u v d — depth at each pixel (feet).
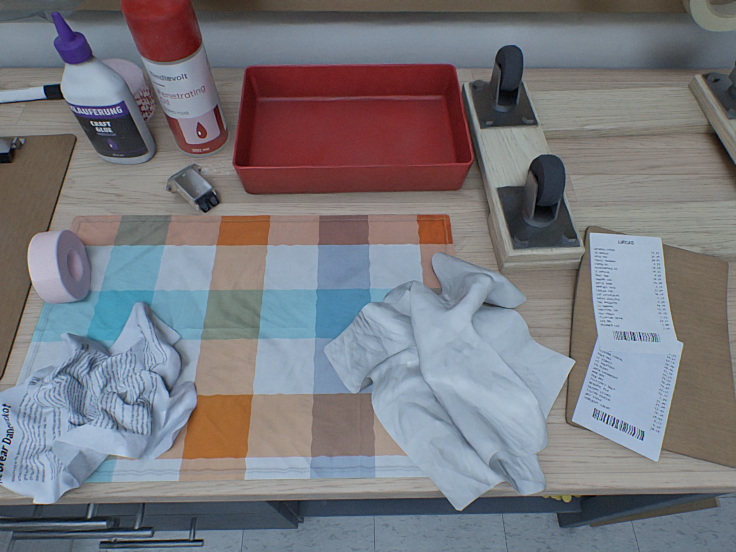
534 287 1.697
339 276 1.704
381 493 1.377
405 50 2.222
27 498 1.347
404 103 2.138
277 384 1.506
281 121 2.071
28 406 1.419
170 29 1.534
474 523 3.870
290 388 1.501
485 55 2.250
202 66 1.705
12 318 1.599
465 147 1.851
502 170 1.809
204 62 1.711
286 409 1.468
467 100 2.006
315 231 1.800
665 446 1.419
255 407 1.470
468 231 1.813
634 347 1.569
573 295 1.683
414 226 1.816
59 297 1.515
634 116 2.051
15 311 1.612
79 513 2.503
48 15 2.057
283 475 1.376
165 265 1.717
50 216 1.809
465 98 2.029
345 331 1.462
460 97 1.939
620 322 1.608
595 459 1.412
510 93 1.964
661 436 1.432
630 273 1.667
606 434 1.433
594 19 2.113
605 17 2.106
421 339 1.387
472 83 2.037
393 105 2.131
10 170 1.918
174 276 1.696
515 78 1.843
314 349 1.566
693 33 2.176
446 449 1.315
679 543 3.820
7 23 2.083
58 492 1.288
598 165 1.988
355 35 2.156
